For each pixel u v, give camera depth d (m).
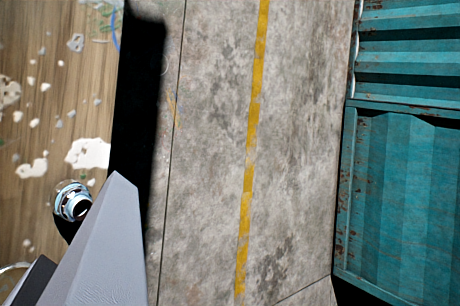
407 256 2.024
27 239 0.330
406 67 2.147
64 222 0.351
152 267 1.396
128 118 1.285
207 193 1.574
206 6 1.507
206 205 1.574
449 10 2.023
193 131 1.499
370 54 2.328
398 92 2.198
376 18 2.299
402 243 2.040
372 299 2.795
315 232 2.200
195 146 1.511
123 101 1.267
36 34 0.324
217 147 1.600
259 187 1.818
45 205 0.338
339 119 2.333
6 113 0.311
